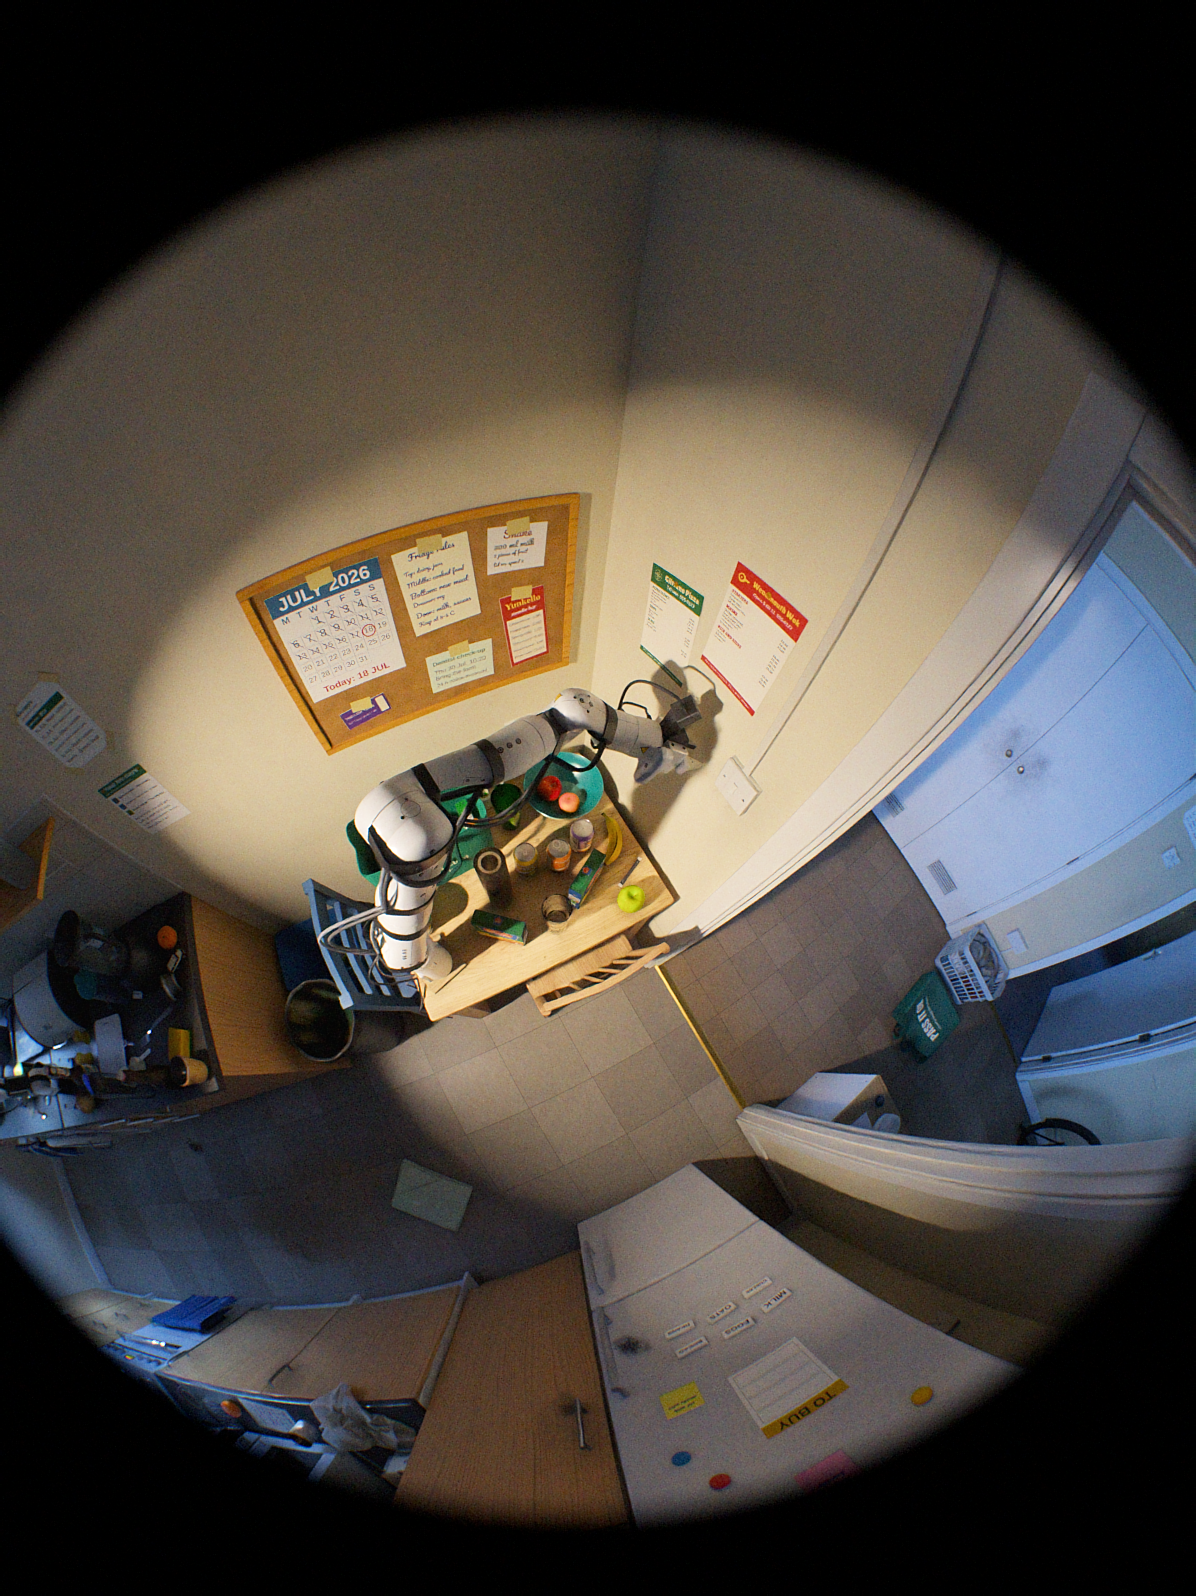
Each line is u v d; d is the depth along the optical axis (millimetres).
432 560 629
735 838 841
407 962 726
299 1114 1309
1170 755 465
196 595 426
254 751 739
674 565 647
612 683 1055
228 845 889
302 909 1335
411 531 558
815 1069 1555
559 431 519
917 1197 500
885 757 433
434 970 916
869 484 287
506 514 619
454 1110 1428
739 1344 326
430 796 475
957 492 208
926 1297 356
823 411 270
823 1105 1227
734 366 311
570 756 1312
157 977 725
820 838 612
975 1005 1661
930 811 1855
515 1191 1270
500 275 237
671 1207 1039
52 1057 493
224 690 590
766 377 292
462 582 699
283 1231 976
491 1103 1459
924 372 147
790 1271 480
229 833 862
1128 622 502
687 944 1386
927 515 251
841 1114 1081
